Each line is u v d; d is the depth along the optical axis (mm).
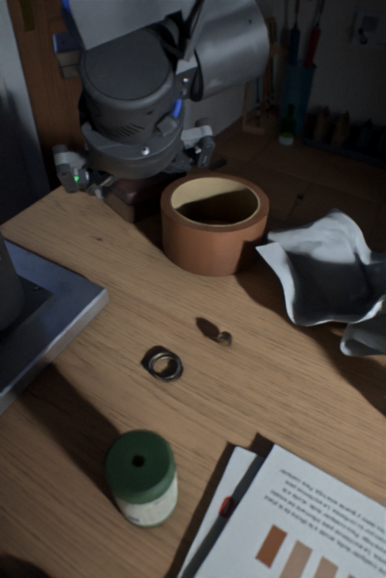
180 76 215
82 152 317
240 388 263
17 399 252
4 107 1078
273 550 187
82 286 308
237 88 2381
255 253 346
